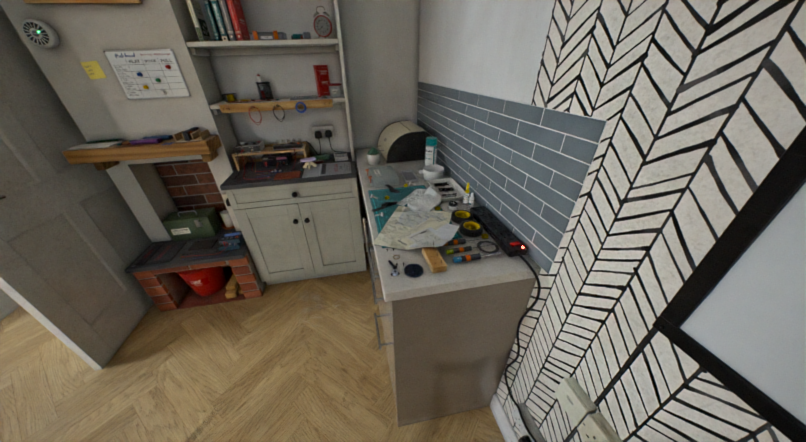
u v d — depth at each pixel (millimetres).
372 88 1819
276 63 1647
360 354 1537
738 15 359
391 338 963
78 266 1443
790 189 322
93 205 1568
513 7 798
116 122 1460
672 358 489
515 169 879
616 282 579
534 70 744
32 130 1308
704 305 423
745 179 371
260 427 1241
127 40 1297
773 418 359
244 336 1664
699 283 420
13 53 1269
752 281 368
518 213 892
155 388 1407
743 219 364
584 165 620
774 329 353
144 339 1666
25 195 1240
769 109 343
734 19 363
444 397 1153
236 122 1775
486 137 1039
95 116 1429
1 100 1195
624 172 534
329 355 1538
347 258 1990
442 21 1321
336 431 1219
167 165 1811
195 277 1819
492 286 820
